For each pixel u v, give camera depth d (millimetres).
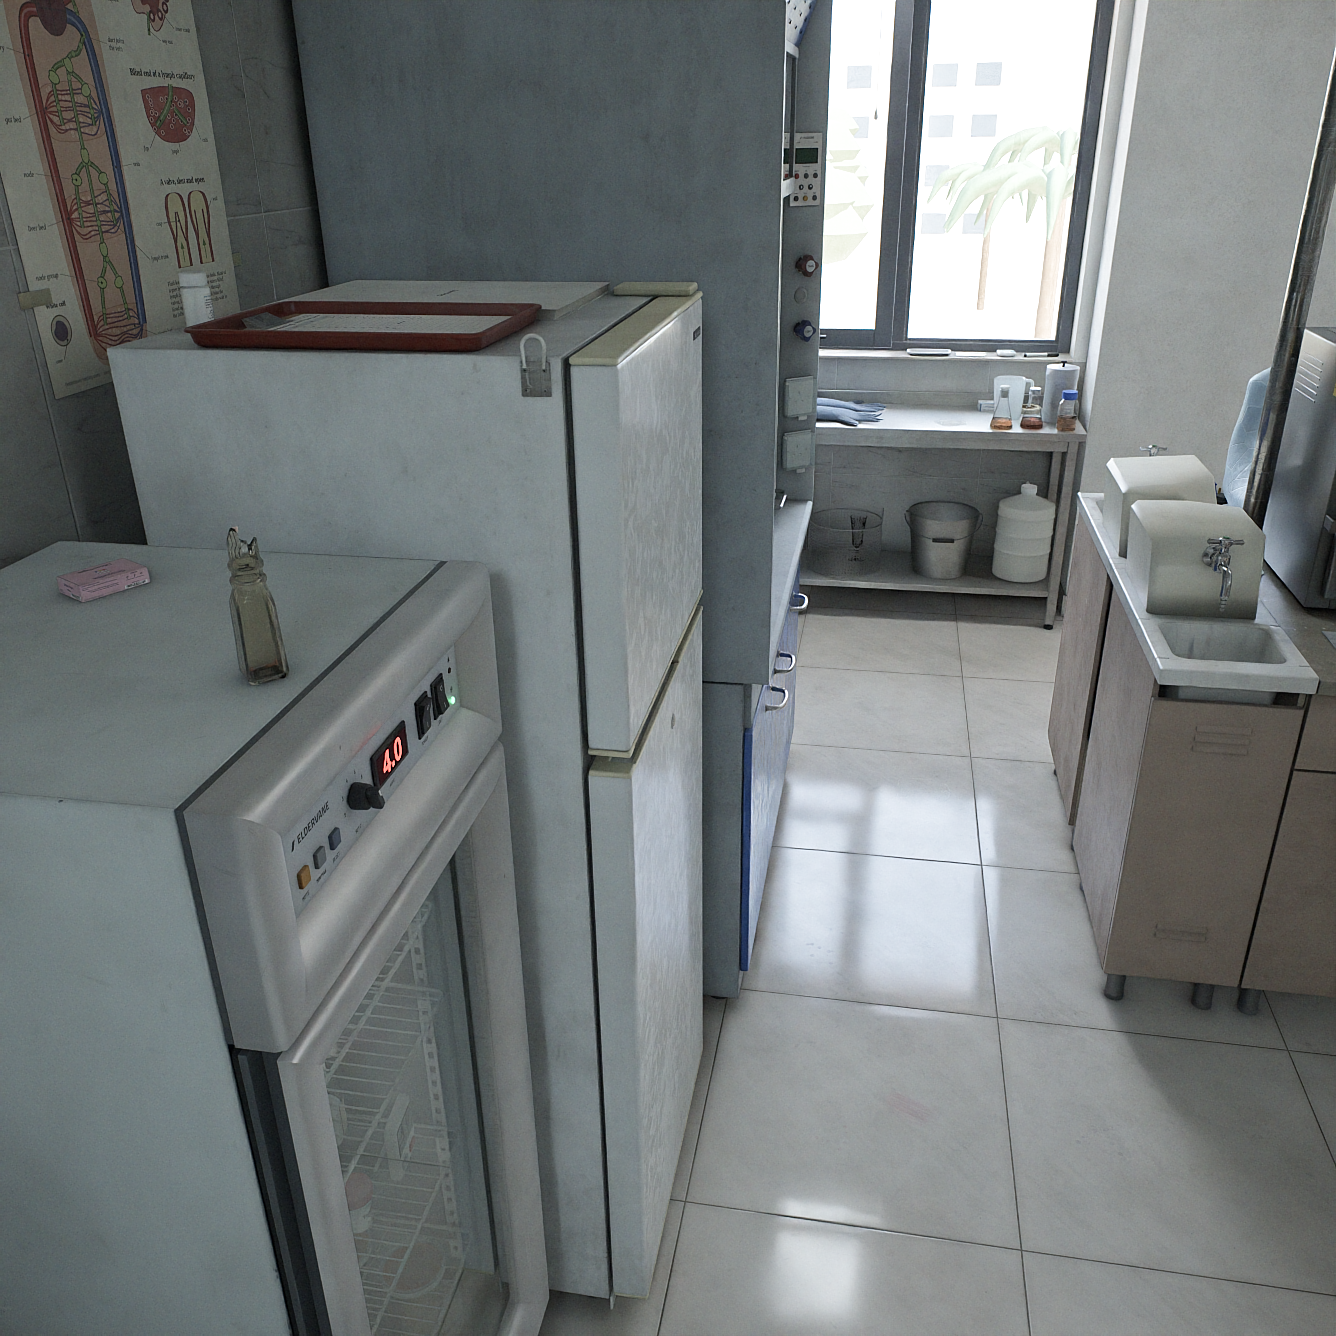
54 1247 1071
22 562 1317
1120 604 2626
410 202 2003
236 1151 967
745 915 2508
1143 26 3826
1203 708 2256
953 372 4622
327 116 1968
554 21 1844
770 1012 2603
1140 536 2519
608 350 1310
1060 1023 2559
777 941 2831
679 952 2008
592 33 1842
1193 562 2390
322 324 1464
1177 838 2382
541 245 1993
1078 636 3135
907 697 4035
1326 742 2240
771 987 2679
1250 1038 2509
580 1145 1781
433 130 1947
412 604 1182
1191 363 4209
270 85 1893
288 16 1934
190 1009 906
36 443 1424
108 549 1354
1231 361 4182
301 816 918
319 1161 967
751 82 1829
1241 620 2413
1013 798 3419
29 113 1375
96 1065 954
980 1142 2262
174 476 1426
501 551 1388
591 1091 1730
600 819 1523
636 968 1620
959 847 3190
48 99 1403
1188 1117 2312
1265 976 2479
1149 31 3813
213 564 1302
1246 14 3747
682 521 1750
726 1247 2057
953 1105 2348
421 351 1321
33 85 1378
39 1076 973
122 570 1233
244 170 1834
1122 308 4175
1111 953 2525
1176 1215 2104
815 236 2996
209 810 825
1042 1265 2016
